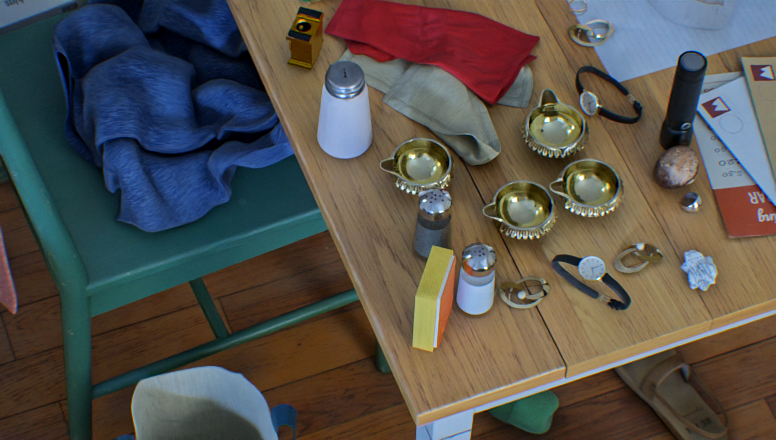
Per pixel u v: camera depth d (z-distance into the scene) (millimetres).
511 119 2094
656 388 2708
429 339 1912
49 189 2382
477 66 2116
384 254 1994
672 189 2030
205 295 2592
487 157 2040
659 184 2036
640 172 2058
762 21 2177
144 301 2831
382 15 2153
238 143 2330
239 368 2771
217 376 2446
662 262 1994
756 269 1991
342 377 2766
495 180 2049
